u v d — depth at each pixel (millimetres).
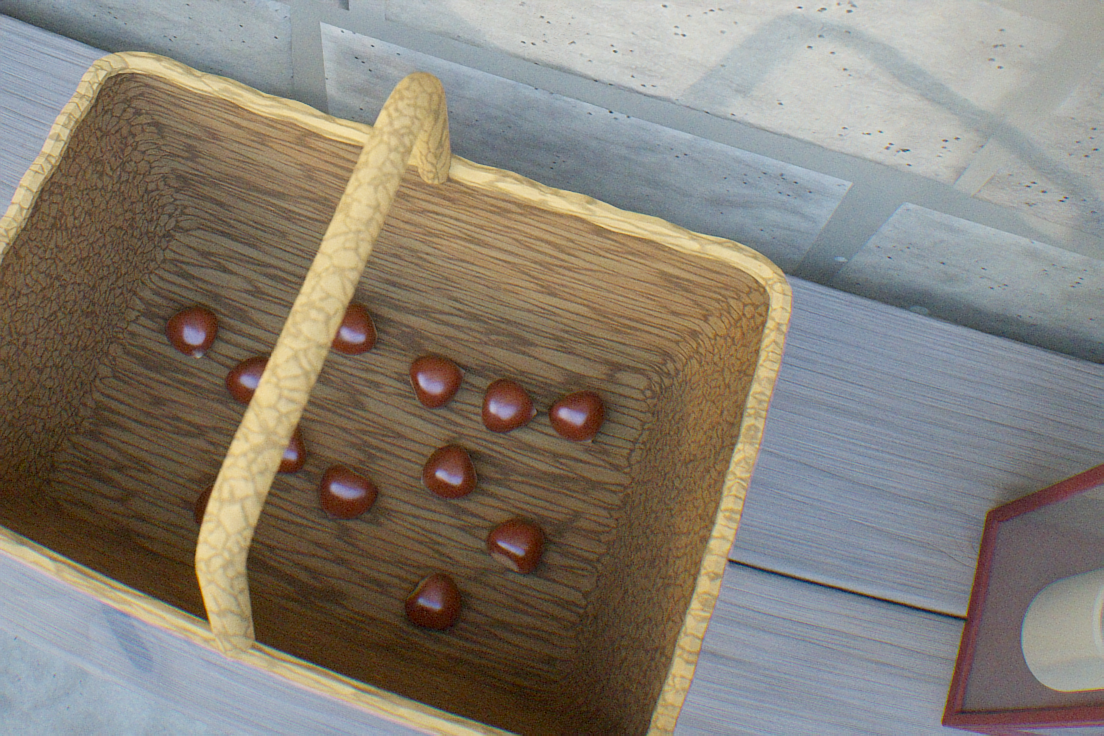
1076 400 584
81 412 590
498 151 710
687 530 458
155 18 732
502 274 574
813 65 523
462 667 512
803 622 524
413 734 500
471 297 601
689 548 445
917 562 538
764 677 509
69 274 562
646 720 391
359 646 491
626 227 506
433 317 625
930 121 522
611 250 525
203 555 321
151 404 598
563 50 593
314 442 586
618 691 435
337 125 537
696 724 496
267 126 557
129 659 522
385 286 626
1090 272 571
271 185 595
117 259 605
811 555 546
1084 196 517
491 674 510
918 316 623
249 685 516
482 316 612
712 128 601
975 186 551
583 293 560
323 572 544
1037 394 588
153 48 770
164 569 509
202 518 548
